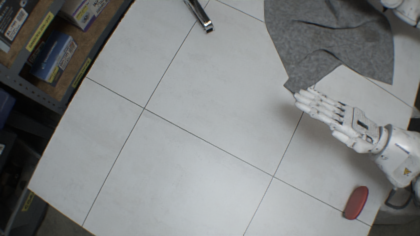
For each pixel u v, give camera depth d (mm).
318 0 849
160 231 737
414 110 1181
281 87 803
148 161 769
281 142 777
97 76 810
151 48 824
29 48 767
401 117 788
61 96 1068
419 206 540
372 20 821
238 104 795
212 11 844
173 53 821
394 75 811
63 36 1029
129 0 1174
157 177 761
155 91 802
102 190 755
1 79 712
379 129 559
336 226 736
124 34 833
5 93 656
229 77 808
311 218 741
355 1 851
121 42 828
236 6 847
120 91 802
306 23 833
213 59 817
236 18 840
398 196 1114
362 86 804
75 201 749
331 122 547
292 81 797
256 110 792
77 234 1454
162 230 737
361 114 569
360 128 538
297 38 825
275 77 808
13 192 1357
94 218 742
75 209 745
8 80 742
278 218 742
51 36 1031
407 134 523
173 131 782
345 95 799
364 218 738
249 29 834
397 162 529
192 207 748
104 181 759
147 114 790
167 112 791
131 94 800
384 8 775
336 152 771
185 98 798
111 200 751
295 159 769
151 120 788
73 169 764
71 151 773
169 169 765
